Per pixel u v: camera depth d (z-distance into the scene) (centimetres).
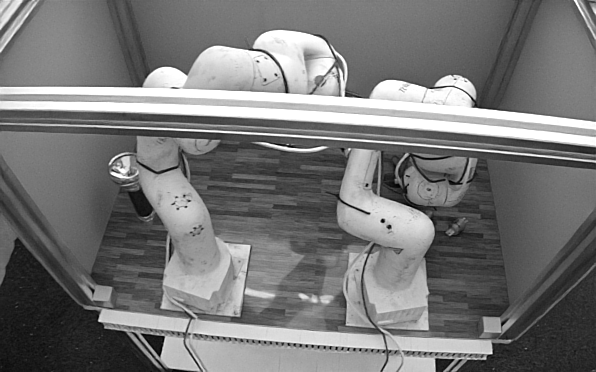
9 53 69.6
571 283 74.2
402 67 115.4
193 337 101.7
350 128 49.9
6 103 51.8
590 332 183.9
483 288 104.1
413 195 96.5
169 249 100.3
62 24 84.4
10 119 53.8
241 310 101.6
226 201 117.6
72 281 91.1
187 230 82.1
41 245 79.4
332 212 115.7
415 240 79.6
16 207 70.0
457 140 49.8
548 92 88.3
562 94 82.3
